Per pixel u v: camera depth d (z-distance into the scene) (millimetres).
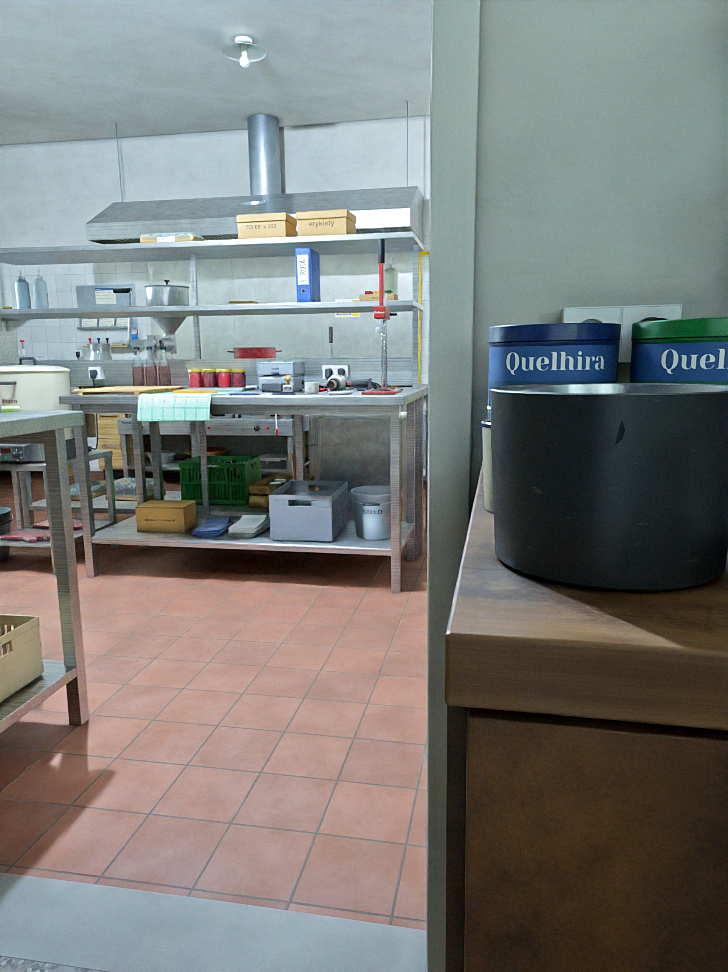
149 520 3486
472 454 954
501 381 721
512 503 441
